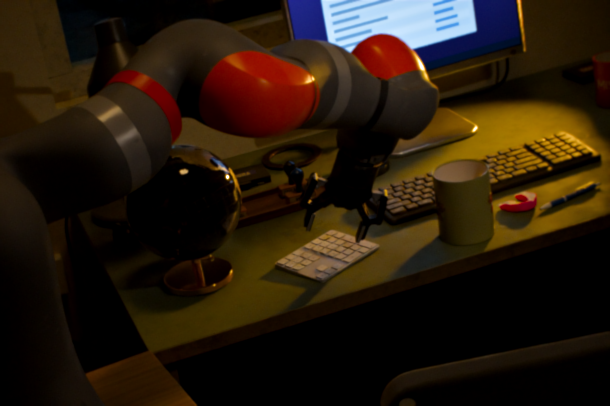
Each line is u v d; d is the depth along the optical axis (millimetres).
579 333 3071
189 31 1818
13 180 1618
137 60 1791
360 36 2602
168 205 2158
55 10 2632
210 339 2139
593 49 3000
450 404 1756
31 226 1591
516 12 2698
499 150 2612
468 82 2934
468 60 2697
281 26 2791
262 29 2781
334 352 3097
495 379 1742
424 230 2348
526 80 2936
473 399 1757
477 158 2532
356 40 2602
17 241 1573
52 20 2638
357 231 2300
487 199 2247
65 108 2673
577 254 2961
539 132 2659
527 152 2522
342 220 2443
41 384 1677
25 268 1584
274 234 2438
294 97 1799
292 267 2287
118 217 2582
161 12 6838
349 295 2188
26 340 1633
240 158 2804
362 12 2588
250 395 3071
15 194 1595
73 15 7083
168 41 1812
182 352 2132
